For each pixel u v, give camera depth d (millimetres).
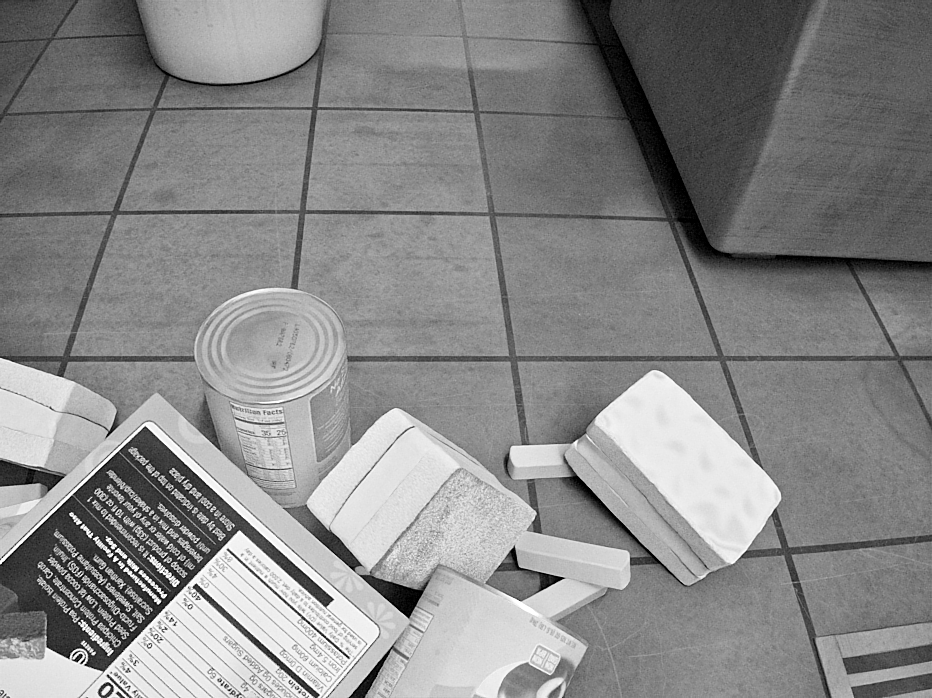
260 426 377
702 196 595
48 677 280
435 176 648
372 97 721
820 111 484
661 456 408
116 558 305
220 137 663
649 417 419
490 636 303
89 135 655
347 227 598
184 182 620
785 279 603
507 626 304
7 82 708
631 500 423
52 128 659
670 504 397
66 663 284
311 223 598
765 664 399
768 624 414
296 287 552
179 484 324
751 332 561
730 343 552
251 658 302
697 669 395
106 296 533
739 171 531
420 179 644
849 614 420
